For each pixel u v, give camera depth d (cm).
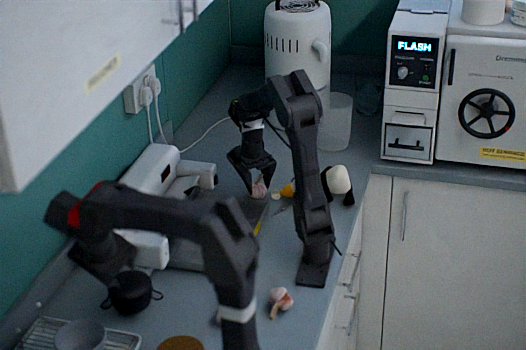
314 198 181.9
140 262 183.9
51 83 111.9
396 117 218.5
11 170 105.3
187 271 188.4
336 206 210.8
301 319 172.5
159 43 148.1
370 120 253.6
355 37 279.5
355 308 213.7
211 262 126.3
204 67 269.3
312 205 182.0
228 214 128.6
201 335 169.0
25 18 103.7
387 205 236.7
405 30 208.5
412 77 213.6
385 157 228.1
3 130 102.3
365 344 266.0
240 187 220.6
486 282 239.9
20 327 169.8
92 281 186.2
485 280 239.7
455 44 206.0
